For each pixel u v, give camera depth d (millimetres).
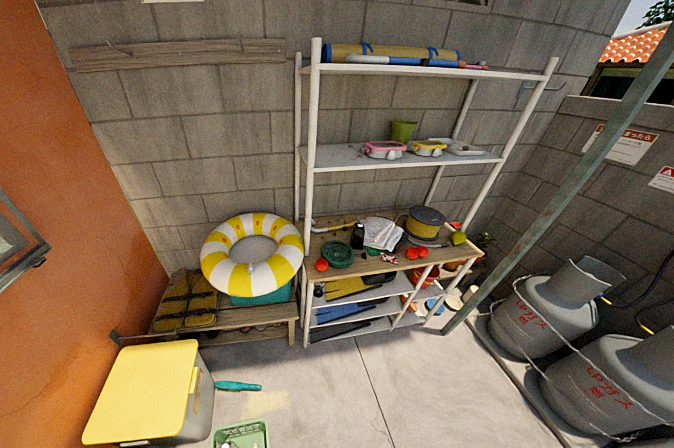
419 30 759
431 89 894
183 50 689
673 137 656
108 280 827
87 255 736
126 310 912
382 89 871
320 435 910
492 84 911
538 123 1064
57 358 574
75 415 596
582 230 971
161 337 1011
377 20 727
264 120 882
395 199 1234
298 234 942
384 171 1109
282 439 901
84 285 708
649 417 588
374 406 997
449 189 1255
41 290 557
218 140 902
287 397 1044
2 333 448
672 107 644
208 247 855
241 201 1094
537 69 892
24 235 527
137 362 771
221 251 849
